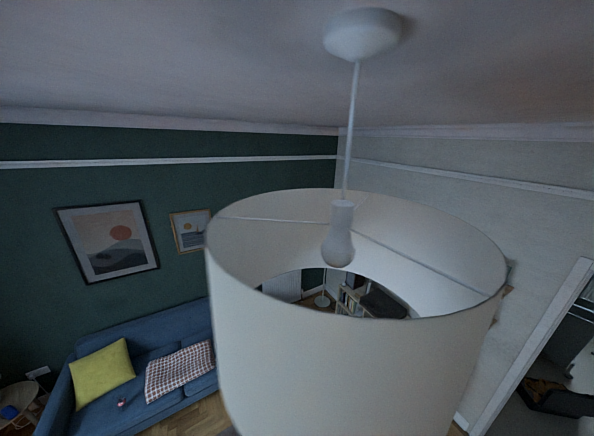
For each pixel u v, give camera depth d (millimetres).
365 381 173
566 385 2529
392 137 2247
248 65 399
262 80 507
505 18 220
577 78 409
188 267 2489
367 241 561
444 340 167
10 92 822
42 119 1532
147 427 1905
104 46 332
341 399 183
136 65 423
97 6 224
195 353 2264
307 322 163
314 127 2630
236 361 230
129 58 383
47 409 1679
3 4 226
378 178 2495
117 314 2262
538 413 2257
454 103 726
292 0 203
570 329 2485
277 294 3266
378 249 549
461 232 350
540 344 1516
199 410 2186
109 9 229
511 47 286
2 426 1635
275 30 262
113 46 330
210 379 2089
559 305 1391
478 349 216
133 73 484
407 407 189
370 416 188
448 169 1836
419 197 2103
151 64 414
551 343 2646
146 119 1807
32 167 1595
